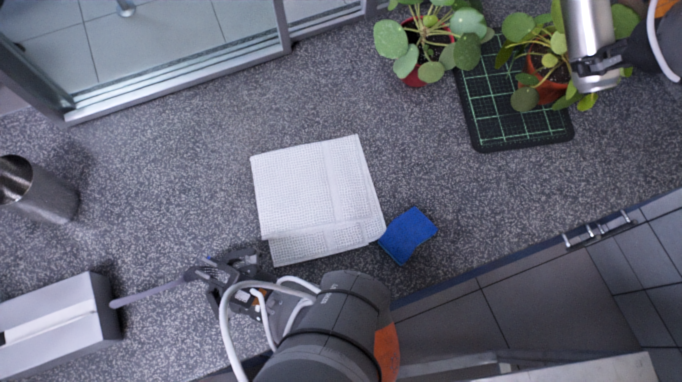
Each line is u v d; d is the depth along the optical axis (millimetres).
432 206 934
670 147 971
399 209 933
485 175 954
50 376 839
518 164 961
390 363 620
